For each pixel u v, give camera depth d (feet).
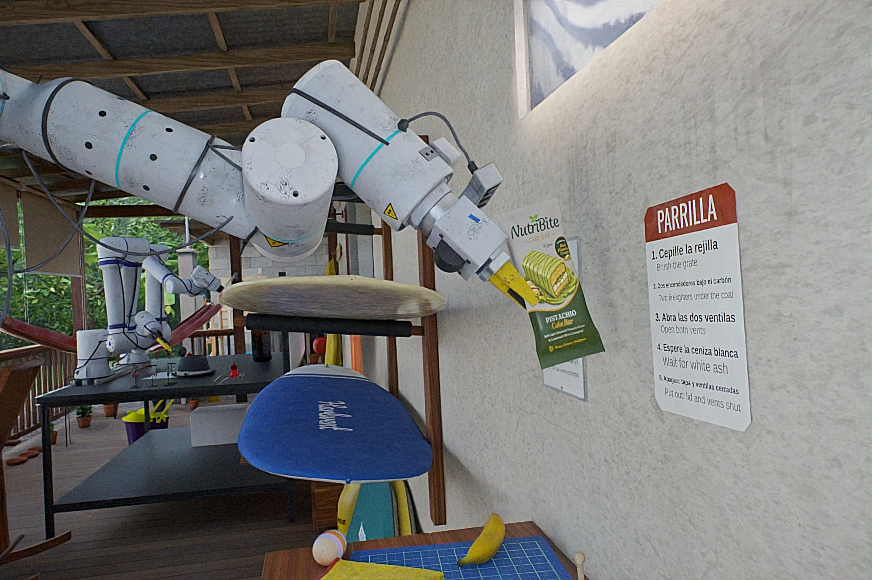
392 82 8.281
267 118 18.706
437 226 2.295
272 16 12.137
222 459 13.766
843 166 1.411
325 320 5.904
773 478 1.671
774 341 1.642
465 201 2.321
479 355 4.560
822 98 1.459
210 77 14.795
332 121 2.303
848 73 1.389
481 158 4.271
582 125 2.704
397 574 2.856
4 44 11.602
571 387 2.909
